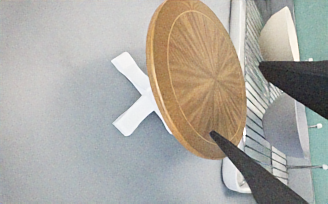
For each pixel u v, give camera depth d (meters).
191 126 0.094
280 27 0.291
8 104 0.085
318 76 0.072
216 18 0.134
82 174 0.106
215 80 0.121
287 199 0.056
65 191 0.098
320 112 0.096
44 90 0.096
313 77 0.074
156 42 0.081
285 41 0.290
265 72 0.094
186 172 0.178
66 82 0.105
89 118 0.113
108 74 0.126
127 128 0.127
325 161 0.424
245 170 0.068
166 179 0.156
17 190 0.084
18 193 0.084
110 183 0.118
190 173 0.183
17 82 0.088
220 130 0.118
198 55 0.108
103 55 0.125
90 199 0.107
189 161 0.184
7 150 0.083
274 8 0.636
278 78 0.091
